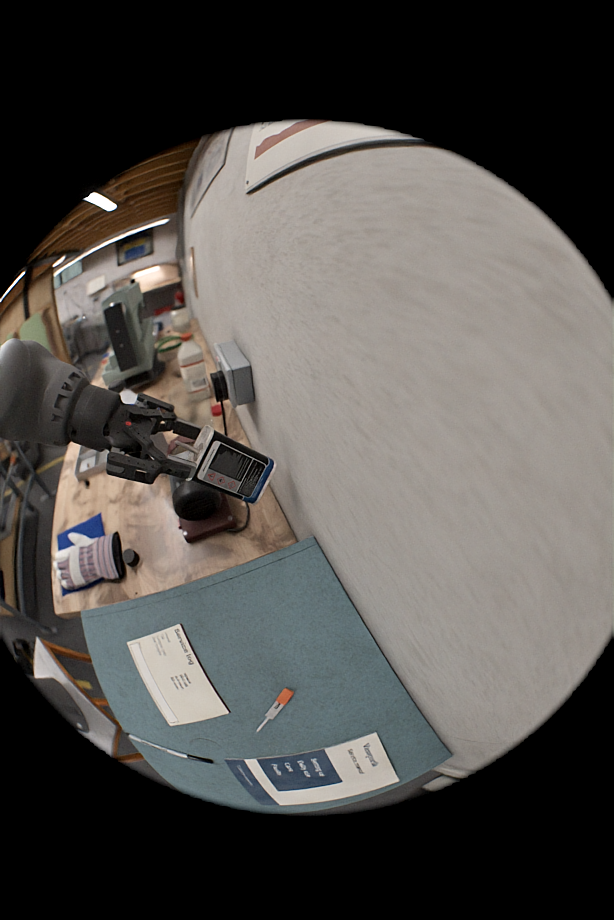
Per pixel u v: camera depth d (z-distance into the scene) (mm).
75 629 856
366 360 149
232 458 324
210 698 220
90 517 525
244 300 342
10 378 100
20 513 1266
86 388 207
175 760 115
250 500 359
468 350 84
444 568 138
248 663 266
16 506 1070
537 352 55
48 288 1002
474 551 112
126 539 503
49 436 179
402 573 188
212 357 1089
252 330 353
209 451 304
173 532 530
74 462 646
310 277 164
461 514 117
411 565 173
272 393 360
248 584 342
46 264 953
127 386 860
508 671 83
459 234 55
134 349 758
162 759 105
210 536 532
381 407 153
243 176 163
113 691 182
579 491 51
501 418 81
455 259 65
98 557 428
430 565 151
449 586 137
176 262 3349
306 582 348
